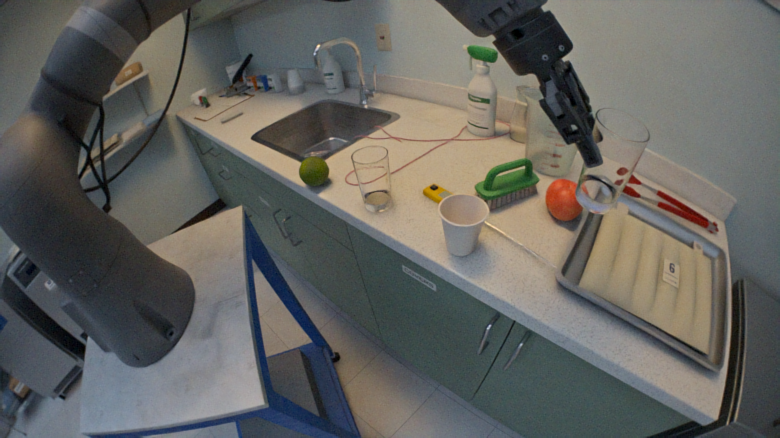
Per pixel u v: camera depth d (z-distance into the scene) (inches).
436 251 21.02
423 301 27.79
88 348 15.31
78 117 9.43
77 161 10.47
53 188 7.52
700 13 10.46
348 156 31.21
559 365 19.01
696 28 11.83
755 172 13.82
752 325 12.24
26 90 23.64
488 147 30.12
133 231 65.70
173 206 73.86
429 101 40.01
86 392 12.45
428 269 21.66
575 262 18.74
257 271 67.97
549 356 19.25
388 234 22.64
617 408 16.63
